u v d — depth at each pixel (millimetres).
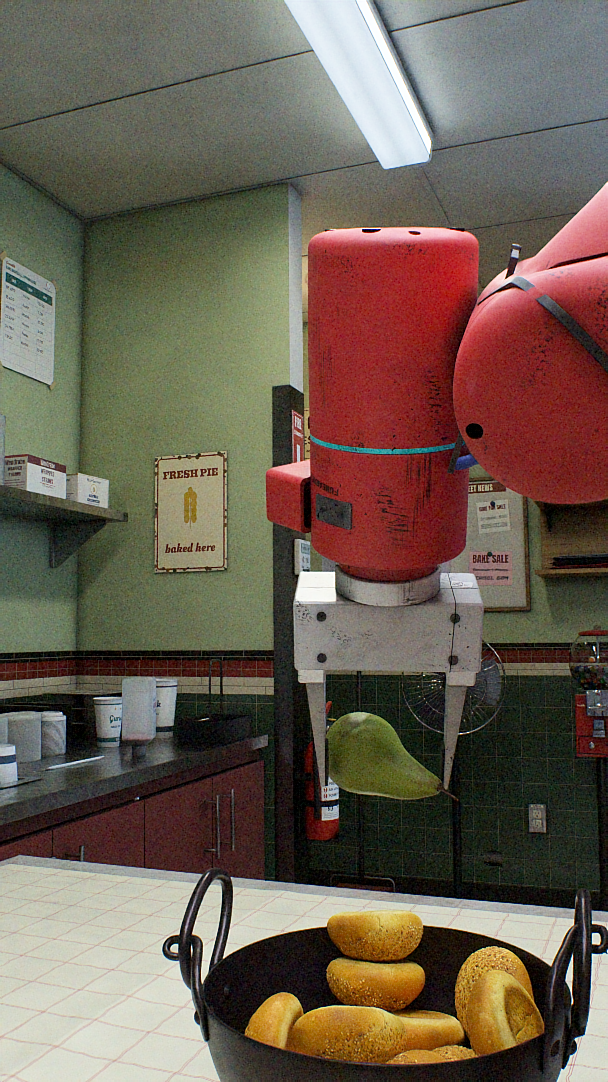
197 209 3157
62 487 2859
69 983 966
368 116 2480
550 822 3846
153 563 3087
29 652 2918
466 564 4067
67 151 2827
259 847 2763
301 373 3077
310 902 1259
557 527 3935
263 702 2897
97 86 2490
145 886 1345
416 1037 639
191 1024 862
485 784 3956
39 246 3063
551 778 3862
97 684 3118
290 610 2891
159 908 1236
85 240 3314
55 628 3058
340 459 524
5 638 2816
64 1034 835
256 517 2968
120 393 3197
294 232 3076
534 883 3845
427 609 564
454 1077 506
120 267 3248
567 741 3853
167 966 1011
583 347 361
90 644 3145
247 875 2673
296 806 2852
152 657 3051
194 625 3010
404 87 2436
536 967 669
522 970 661
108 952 1062
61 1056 793
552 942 1080
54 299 3123
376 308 487
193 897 656
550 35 2285
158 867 2200
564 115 2652
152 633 3063
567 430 373
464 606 562
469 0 2157
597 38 2296
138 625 3085
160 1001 918
